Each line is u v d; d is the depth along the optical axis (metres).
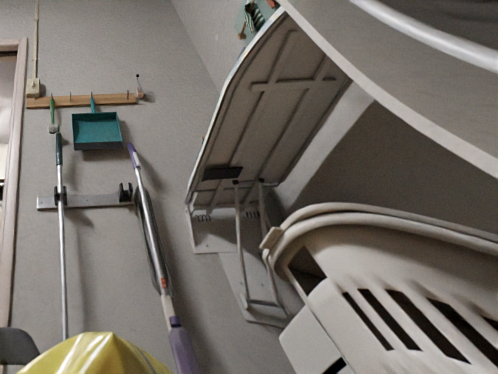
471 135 0.420
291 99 1.067
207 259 1.362
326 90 1.049
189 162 1.700
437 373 0.631
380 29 0.561
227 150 1.212
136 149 1.764
